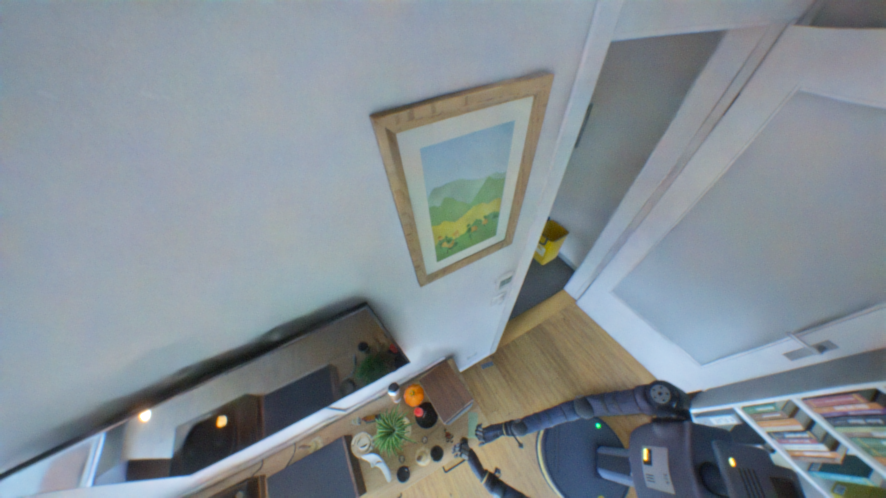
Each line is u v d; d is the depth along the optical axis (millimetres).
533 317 2147
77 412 409
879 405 732
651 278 1454
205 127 244
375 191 410
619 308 1768
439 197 475
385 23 256
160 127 224
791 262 858
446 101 331
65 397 373
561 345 1973
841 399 819
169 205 275
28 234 217
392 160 358
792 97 679
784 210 818
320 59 253
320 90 273
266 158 296
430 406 1226
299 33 229
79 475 459
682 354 1464
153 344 399
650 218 1286
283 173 319
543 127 485
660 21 403
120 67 181
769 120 745
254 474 1100
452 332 1141
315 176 343
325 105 287
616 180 1659
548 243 2257
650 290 1496
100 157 213
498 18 303
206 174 274
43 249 232
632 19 375
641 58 1211
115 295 310
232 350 513
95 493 653
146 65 189
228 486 1070
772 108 723
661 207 1211
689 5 403
